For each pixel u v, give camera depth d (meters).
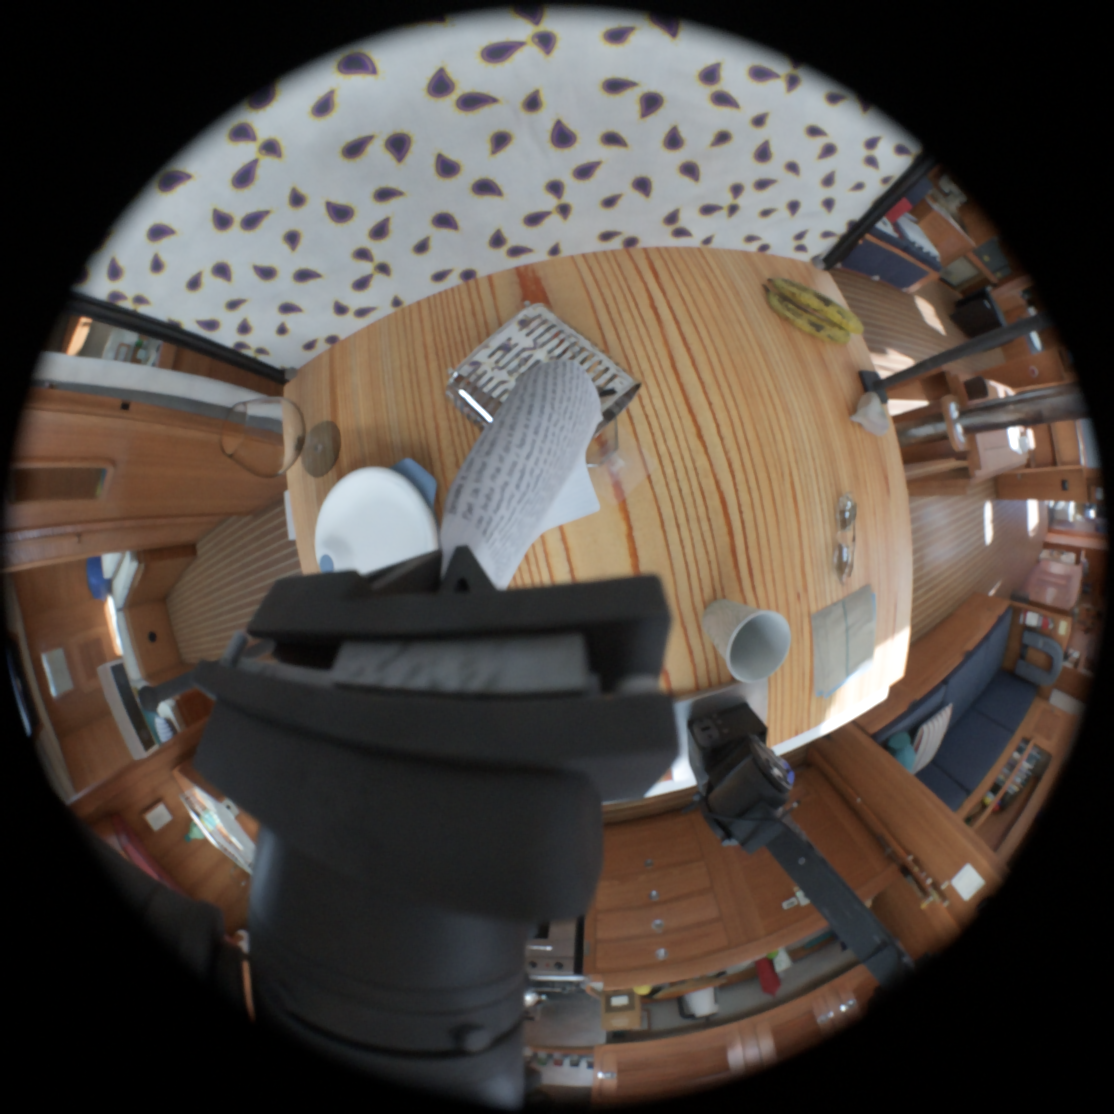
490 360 0.292
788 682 0.384
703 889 0.716
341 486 0.356
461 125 0.093
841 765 0.866
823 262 0.272
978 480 0.326
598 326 0.353
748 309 0.327
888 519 0.340
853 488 0.343
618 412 0.362
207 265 0.097
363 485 0.372
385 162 0.112
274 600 0.054
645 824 1.233
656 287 0.337
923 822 0.291
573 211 0.250
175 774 0.415
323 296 0.269
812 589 0.367
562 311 0.353
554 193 0.215
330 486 0.407
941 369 0.311
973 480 0.331
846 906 0.078
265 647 0.285
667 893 0.755
